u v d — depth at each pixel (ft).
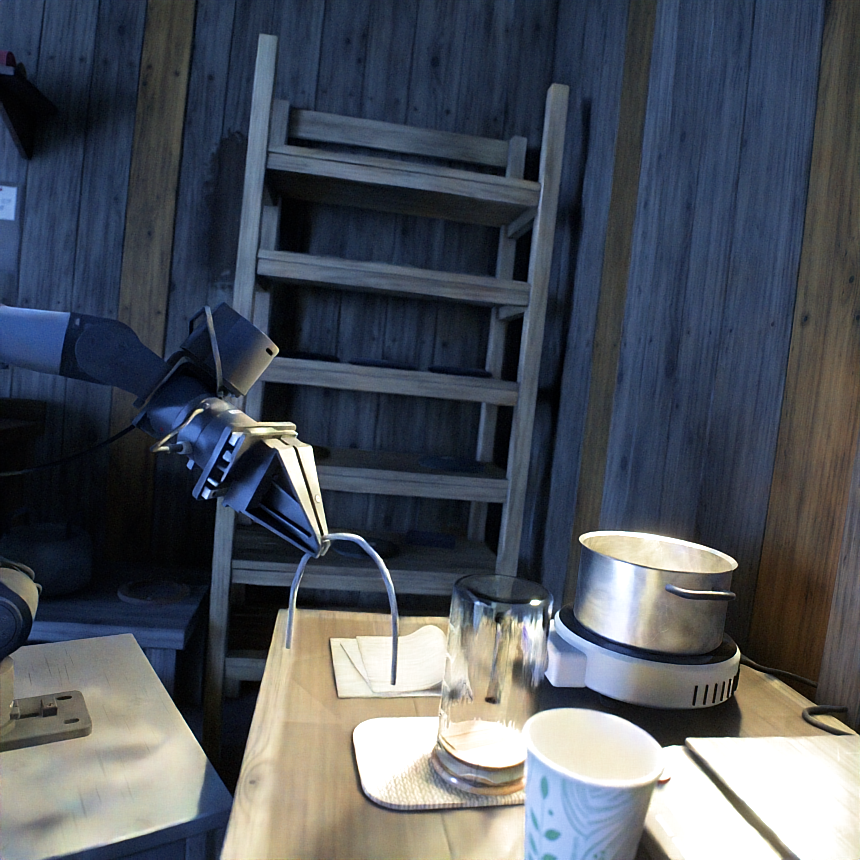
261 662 5.231
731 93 3.319
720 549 3.103
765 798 1.401
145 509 6.412
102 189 6.101
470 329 6.724
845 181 2.481
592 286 5.062
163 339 6.303
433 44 6.428
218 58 6.149
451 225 6.606
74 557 5.282
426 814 1.471
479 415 6.814
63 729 1.831
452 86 6.490
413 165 5.073
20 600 1.730
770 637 2.690
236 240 6.319
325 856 1.302
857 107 2.436
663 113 4.089
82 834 1.469
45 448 6.223
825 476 2.472
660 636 2.069
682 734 1.951
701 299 3.472
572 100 5.914
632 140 4.531
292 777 1.557
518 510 5.415
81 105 6.005
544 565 5.575
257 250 4.956
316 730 1.782
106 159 6.082
